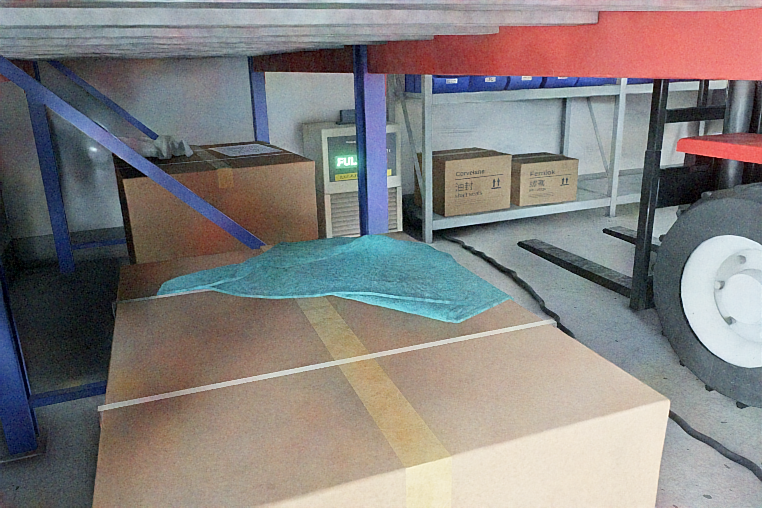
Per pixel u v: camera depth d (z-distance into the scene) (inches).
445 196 127.69
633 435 26.80
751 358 62.79
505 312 36.73
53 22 23.24
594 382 28.57
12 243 115.66
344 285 39.73
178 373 30.49
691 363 68.90
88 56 76.82
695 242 66.14
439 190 129.43
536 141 154.52
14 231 115.31
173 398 28.20
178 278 42.74
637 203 156.53
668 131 170.30
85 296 102.80
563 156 142.17
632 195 144.99
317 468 23.04
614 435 26.37
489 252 120.21
